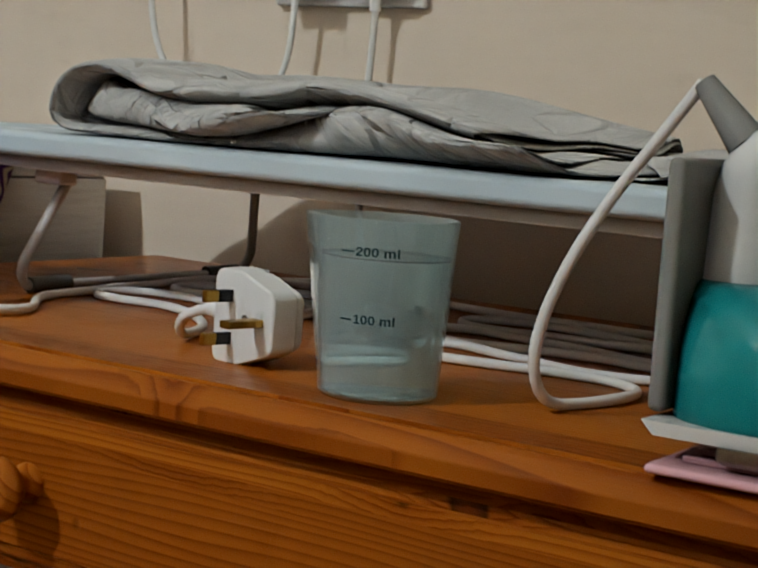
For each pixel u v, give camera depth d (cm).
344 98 86.0
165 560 78.2
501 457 66.0
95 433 80.4
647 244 112.2
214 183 90.3
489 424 69.7
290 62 129.2
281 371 79.8
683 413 63.1
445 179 80.2
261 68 130.9
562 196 76.5
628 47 112.3
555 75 115.7
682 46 110.0
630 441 68.1
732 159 64.9
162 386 76.6
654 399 63.8
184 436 77.4
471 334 98.9
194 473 76.8
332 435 70.5
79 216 133.7
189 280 114.9
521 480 65.1
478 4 119.0
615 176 78.8
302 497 73.2
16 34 147.0
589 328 101.6
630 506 62.4
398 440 68.8
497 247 119.1
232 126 87.5
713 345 62.1
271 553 74.3
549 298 71.1
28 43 146.1
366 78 122.1
